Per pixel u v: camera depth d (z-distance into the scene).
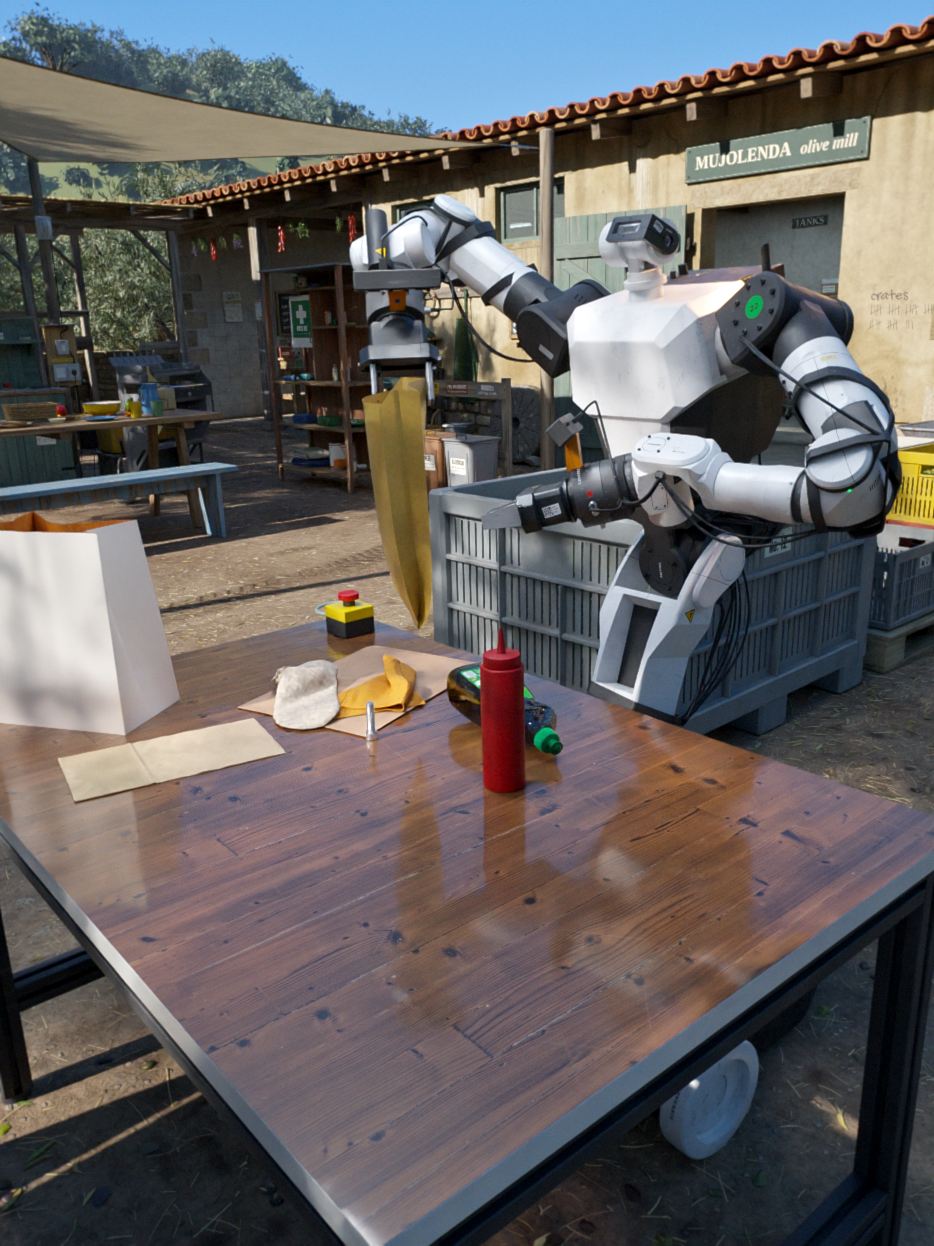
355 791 1.270
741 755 1.346
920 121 6.413
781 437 11.046
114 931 0.986
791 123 7.052
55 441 8.325
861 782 2.866
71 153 6.994
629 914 0.992
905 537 4.124
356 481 8.682
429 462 7.248
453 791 1.263
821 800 1.215
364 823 1.188
